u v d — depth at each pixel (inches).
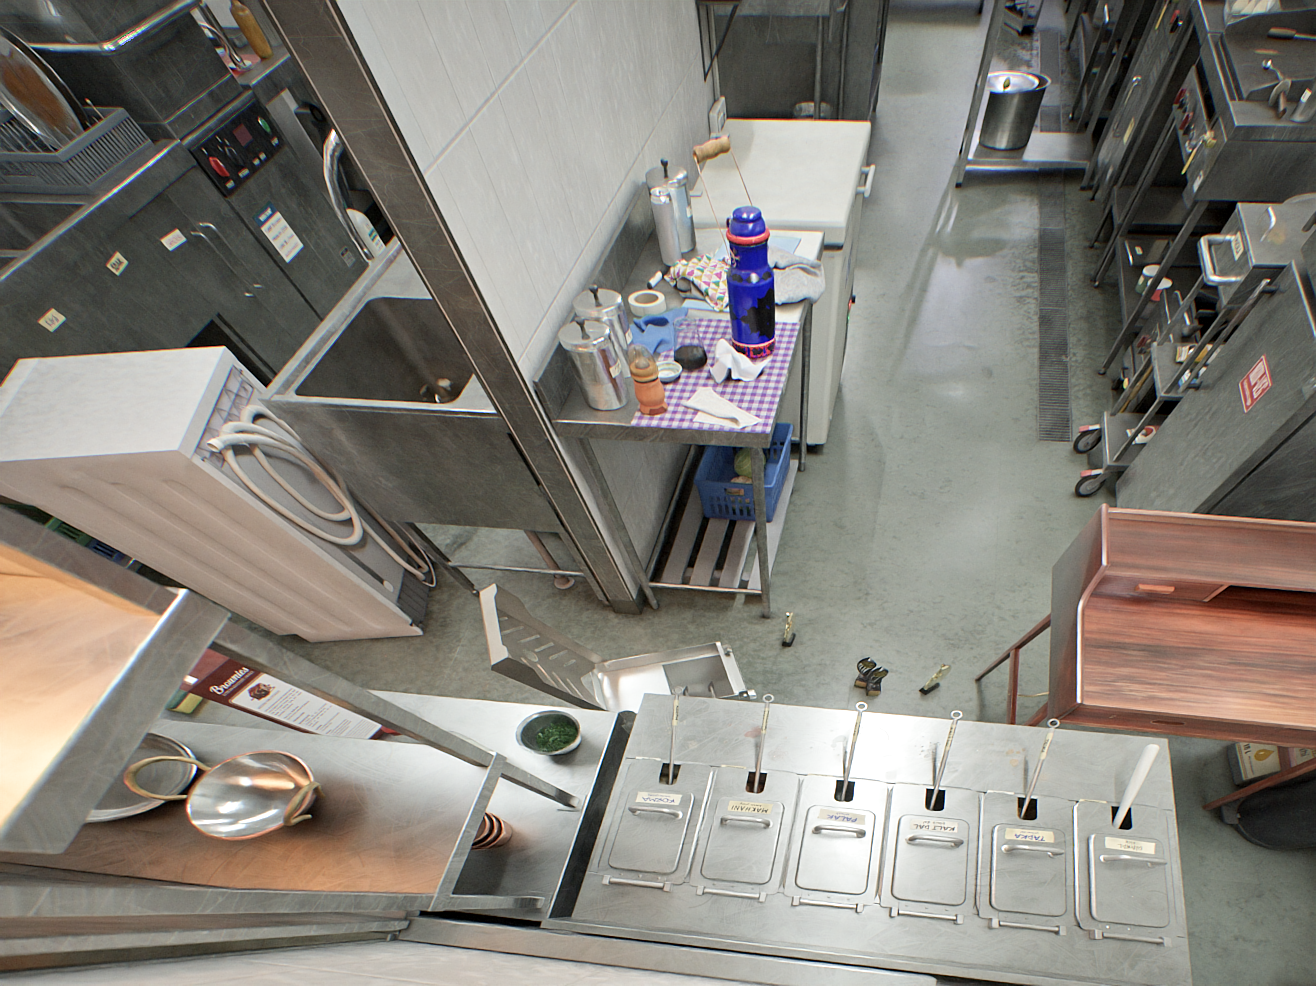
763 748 34.66
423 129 32.23
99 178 68.15
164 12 68.15
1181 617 44.85
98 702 10.90
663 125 61.82
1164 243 101.24
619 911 32.34
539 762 36.26
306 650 81.11
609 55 49.26
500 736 37.09
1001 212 124.78
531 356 45.83
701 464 78.16
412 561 81.77
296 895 16.07
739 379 51.29
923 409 99.04
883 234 122.24
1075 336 106.39
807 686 76.80
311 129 102.57
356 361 57.93
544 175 43.46
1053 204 126.16
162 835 23.64
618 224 55.94
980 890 32.10
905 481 92.04
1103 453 84.50
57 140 70.54
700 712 37.47
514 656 43.83
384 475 59.44
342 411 51.31
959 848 32.70
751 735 36.70
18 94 66.97
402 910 22.46
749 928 31.79
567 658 51.60
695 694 66.91
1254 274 57.37
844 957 27.39
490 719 37.62
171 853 23.31
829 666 78.01
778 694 76.39
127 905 11.99
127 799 24.30
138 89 68.70
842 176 65.89
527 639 81.01
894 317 110.08
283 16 26.92
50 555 9.89
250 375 56.87
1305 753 60.29
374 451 56.09
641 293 55.52
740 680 57.62
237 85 78.33
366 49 28.21
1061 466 92.62
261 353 86.89
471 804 23.89
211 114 76.05
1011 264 116.52
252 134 80.36
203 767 22.63
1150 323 87.74
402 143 31.22
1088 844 32.87
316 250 92.15
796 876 32.31
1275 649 43.45
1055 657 47.77
